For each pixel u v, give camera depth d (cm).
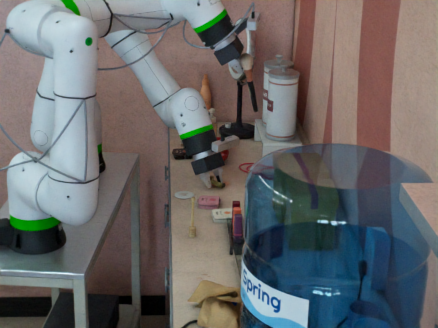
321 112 250.7
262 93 310.3
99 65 302.8
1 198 318.3
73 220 208.3
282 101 265.3
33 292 333.2
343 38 220.0
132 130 312.2
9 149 311.7
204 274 201.9
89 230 238.5
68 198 205.9
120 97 307.4
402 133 165.6
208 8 226.9
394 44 171.4
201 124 247.3
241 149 285.1
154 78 258.4
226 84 308.3
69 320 287.9
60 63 197.1
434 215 90.2
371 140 190.3
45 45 201.3
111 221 250.2
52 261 220.5
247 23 226.7
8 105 305.8
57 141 203.3
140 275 314.8
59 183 205.0
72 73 197.0
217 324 178.0
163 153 316.1
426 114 150.5
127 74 304.6
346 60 216.4
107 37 257.9
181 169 266.3
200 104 248.4
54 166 204.7
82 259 221.9
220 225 228.0
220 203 239.1
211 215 230.7
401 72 166.3
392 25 172.9
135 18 228.1
